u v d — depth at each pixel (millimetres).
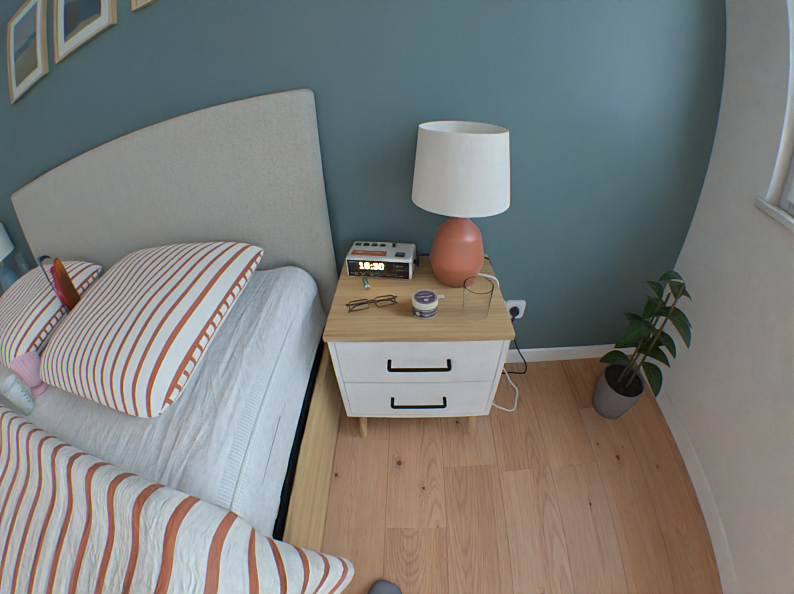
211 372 661
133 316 545
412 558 777
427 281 948
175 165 801
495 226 1010
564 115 777
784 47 258
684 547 622
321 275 1052
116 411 548
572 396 1219
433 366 849
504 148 664
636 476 895
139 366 480
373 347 808
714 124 695
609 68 668
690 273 971
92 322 550
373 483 983
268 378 693
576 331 1288
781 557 259
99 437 486
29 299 653
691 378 944
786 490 367
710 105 657
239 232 952
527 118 795
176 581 272
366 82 750
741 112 559
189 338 573
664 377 1116
